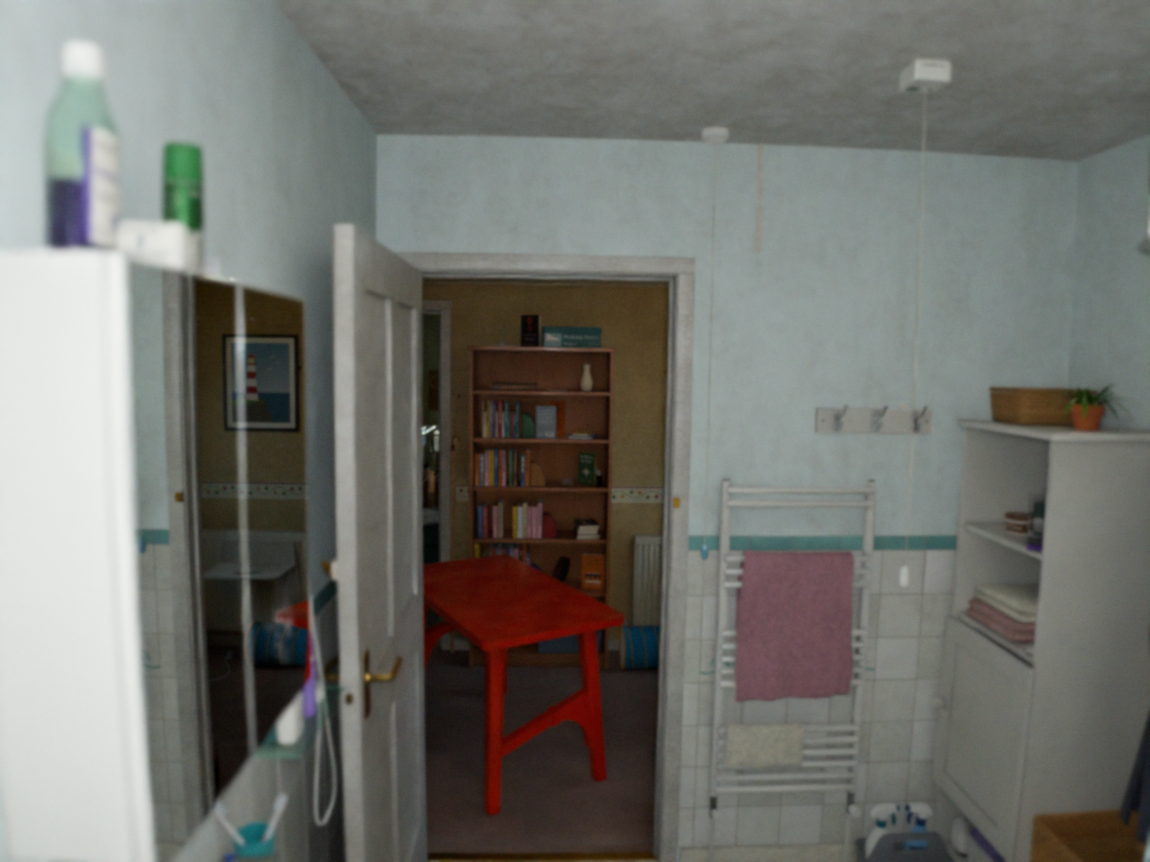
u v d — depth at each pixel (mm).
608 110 2067
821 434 2439
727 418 2424
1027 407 2194
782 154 2360
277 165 1475
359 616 1607
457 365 4364
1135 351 2150
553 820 2804
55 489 680
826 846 2546
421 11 1472
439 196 2335
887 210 2386
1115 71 1647
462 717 3629
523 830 2738
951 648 2425
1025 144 2244
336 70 1783
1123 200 2192
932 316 2420
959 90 1826
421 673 2405
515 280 4319
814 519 2462
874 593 2486
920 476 2463
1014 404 2234
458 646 4487
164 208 928
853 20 1471
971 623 2373
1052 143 2219
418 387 2311
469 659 4214
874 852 2393
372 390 1770
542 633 2808
